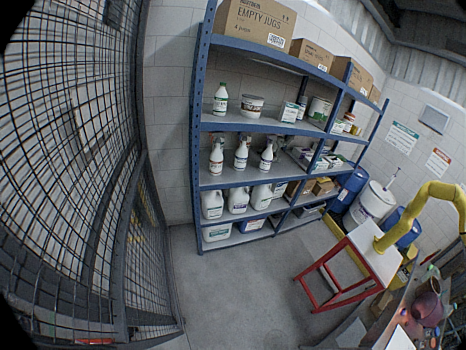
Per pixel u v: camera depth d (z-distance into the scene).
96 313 0.153
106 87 0.314
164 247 1.369
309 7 0.680
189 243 1.491
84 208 0.288
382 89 1.513
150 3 0.412
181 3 0.487
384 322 0.376
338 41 0.929
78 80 0.214
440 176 0.907
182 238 1.517
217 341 0.760
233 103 1.054
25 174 0.084
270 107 1.183
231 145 1.279
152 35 0.557
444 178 0.853
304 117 1.275
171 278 1.057
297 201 1.505
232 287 1.204
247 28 0.462
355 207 1.749
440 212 0.883
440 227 0.853
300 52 0.643
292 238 1.803
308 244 1.754
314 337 0.822
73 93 0.168
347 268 1.481
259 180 1.004
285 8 0.429
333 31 0.854
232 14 0.402
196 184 0.827
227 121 0.685
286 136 1.399
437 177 0.949
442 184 0.335
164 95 0.830
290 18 0.470
